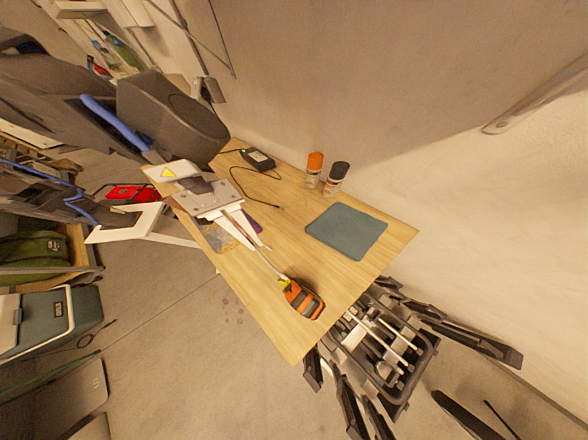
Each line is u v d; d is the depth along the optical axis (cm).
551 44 12.7
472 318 57.4
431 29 16.0
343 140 34.5
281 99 37.7
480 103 17.6
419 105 21.3
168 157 14.3
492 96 16.7
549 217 21.1
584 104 13.7
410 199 34.6
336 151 38.6
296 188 50.7
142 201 118.9
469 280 42.2
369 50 20.4
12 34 8.9
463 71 16.7
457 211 29.3
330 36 22.0
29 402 74.9
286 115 40.8
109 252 127.3
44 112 9.6
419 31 16.6
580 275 23.8
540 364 50.3
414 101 21.3
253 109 49.0
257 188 51.3
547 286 28.7
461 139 21.0
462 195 26.5
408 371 68.5
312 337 26.4
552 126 15.6
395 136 26.5
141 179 189.9
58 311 84.7
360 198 47.0
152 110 10.3
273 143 57.2
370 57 20.9
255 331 91.0
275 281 32.4
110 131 11.6
